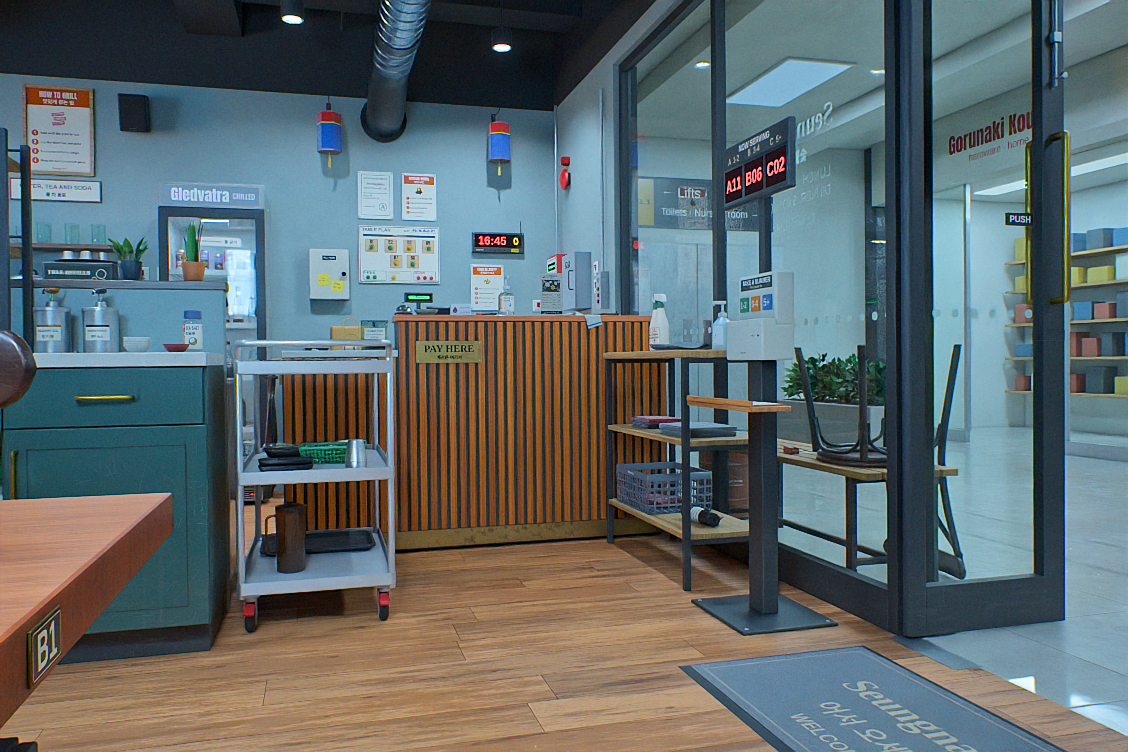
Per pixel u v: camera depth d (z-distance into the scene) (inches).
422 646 104.38
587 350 164.43
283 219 233.10
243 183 230.33
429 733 79.90
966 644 103.11
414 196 241.85
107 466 97.60
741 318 119.86
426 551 156.74
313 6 216.08
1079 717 81.98
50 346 108.28
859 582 113.88
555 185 241.50
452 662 98.72
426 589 130.54
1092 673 93.29
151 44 224.08
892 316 106.62
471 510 158.30
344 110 237.08
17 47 215.95
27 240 111.20
